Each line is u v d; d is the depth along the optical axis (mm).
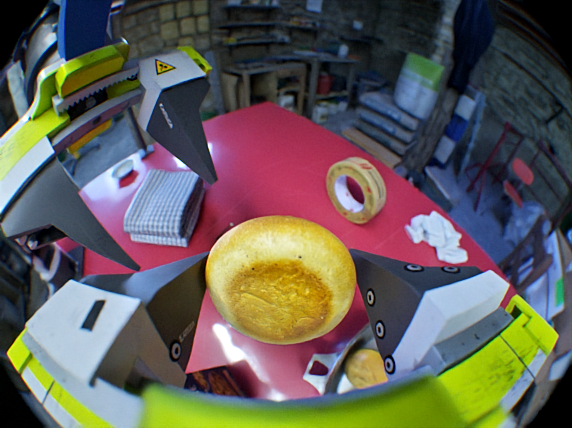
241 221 407
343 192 419
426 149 1492
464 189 1794
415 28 1828
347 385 216
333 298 78
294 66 1759
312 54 1839
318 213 427
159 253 348
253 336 91
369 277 77
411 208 450
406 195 479
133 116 448
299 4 1530
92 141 2357
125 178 488
